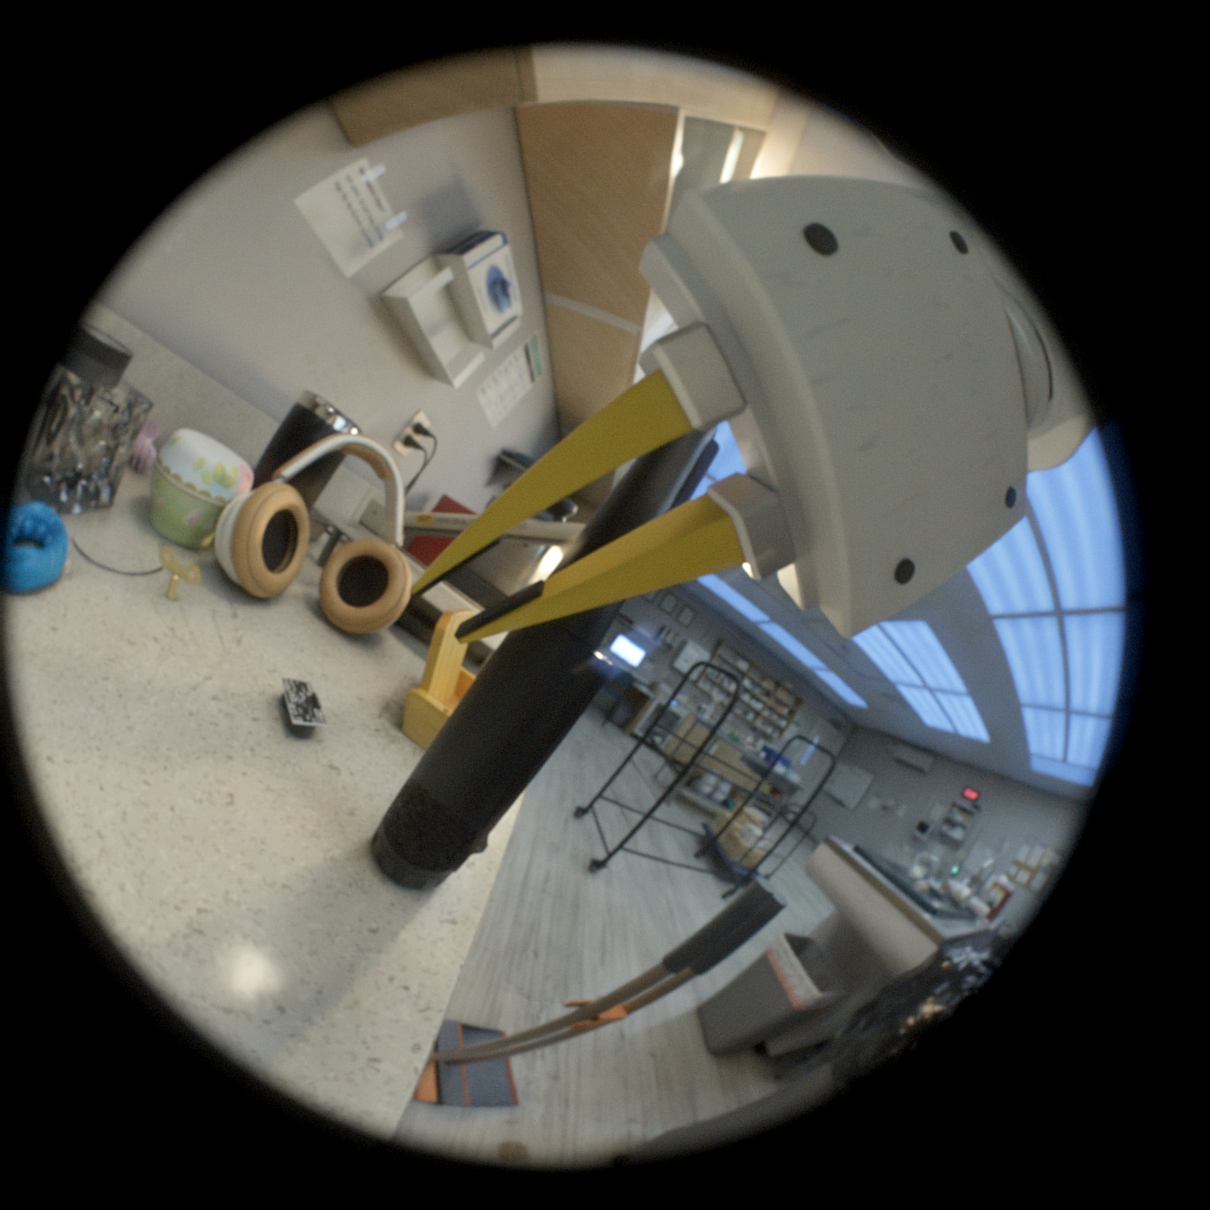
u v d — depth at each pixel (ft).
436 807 0.319
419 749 0.658
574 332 2.545
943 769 8.098
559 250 1.608
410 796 0.333
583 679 0.350
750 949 3.389
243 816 0.229
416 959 0.217
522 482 0.210
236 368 0.764
